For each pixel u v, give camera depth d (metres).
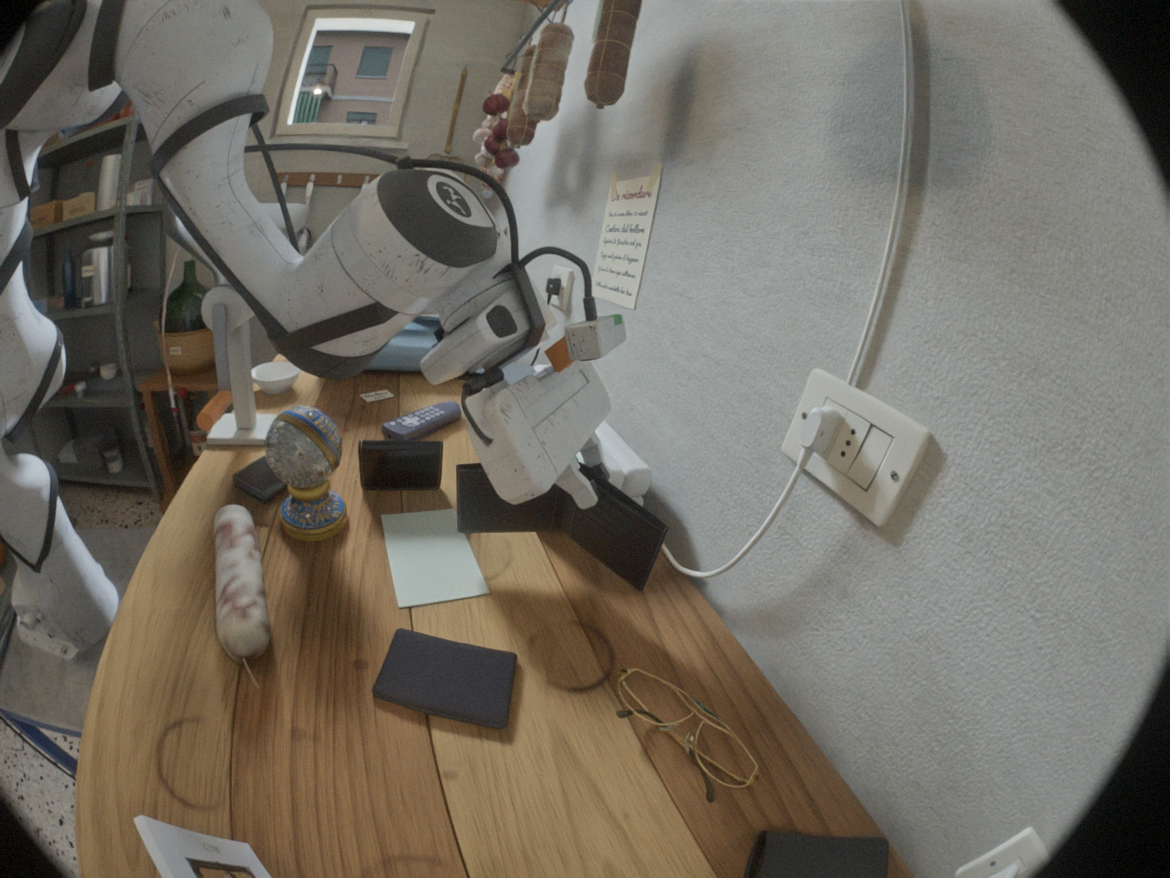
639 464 0.474
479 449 0.273
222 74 0.123
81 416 1.203
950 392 0.181
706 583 0.407
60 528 0.215
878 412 0.230
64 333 0.994
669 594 0.391
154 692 0.155
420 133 1.368
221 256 0.210
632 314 0.558
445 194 0.228
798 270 0.300
